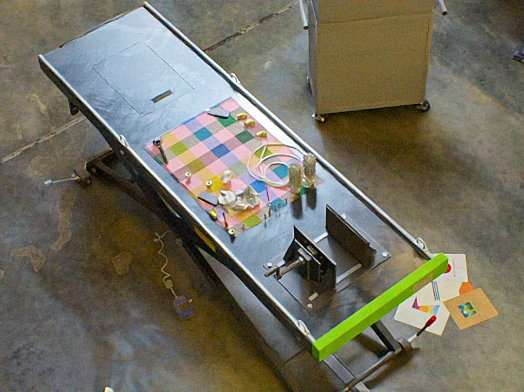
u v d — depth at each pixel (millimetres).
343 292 4035
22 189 5540
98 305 5025
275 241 4214
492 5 6384
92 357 4832
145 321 4953
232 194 4386
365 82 5563
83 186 5518
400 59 5458
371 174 5511
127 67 4943
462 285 5015
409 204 5364
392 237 4204
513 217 5280
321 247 4177
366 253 4034
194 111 4728
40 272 5171
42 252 5254
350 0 5104
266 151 4544
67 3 6563
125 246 5257
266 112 4678
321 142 5679
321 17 5169
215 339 4870
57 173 5607
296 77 6029
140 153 4568
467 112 5786
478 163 5532
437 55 6105
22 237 5323
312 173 4357
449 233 5229
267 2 6490
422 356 4765
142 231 5317
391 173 5510
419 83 5616
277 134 4611
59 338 4909
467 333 4836
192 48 5007
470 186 5428
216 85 4835
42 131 5822
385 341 4741
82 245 5273
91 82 4883
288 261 4128
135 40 5069
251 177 4447
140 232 5314
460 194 5395
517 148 5592
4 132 5829
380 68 5493
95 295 5065
